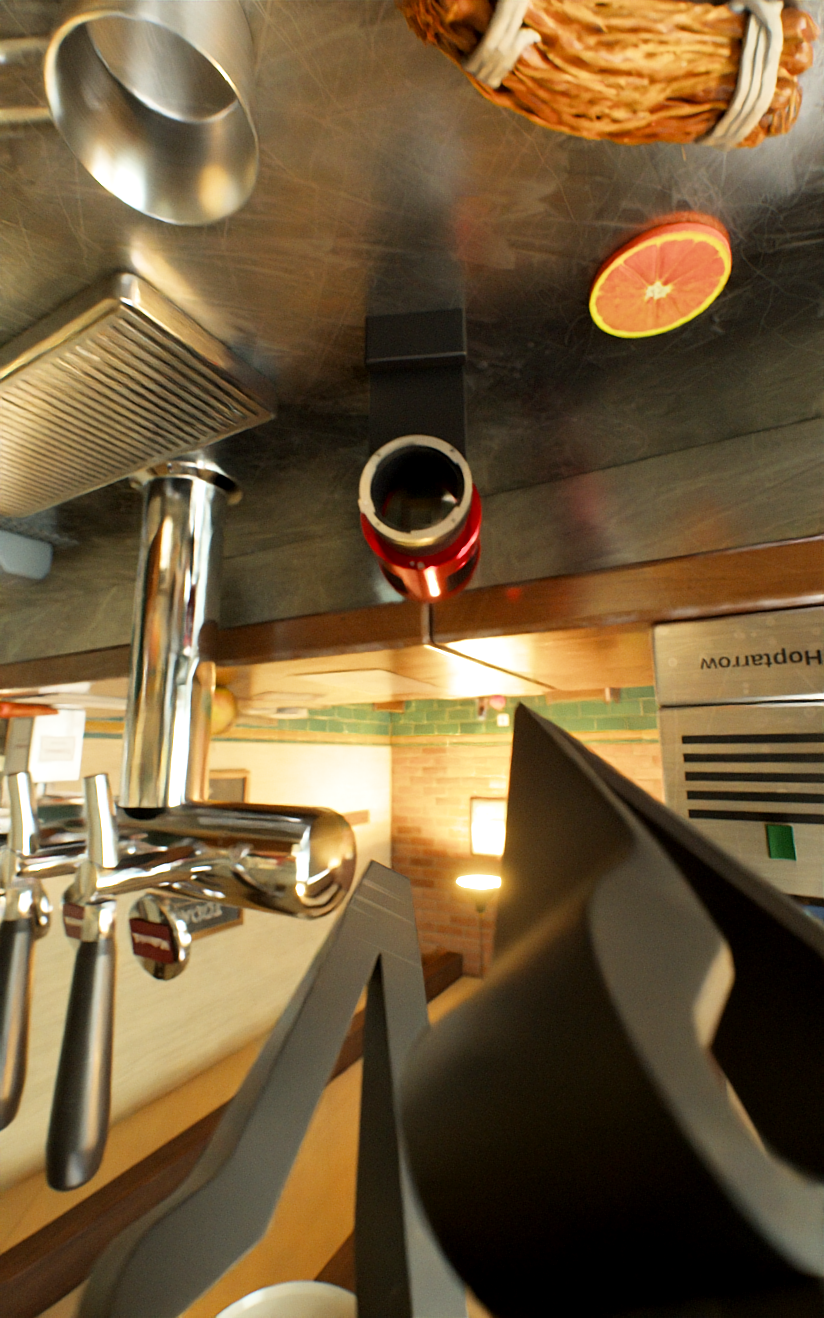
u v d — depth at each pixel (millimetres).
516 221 295
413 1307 81
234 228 299
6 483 527
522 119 248
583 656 547
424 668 619
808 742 348
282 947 3347
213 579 548
